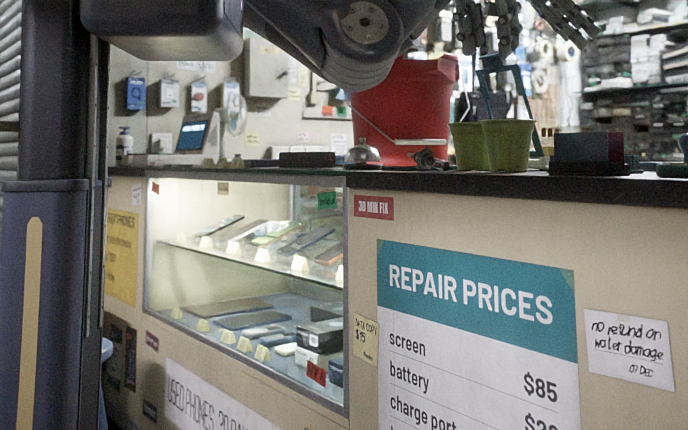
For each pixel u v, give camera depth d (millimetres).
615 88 4209
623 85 4114
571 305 914
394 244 1212
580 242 907
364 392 1267
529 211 975
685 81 3911
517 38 1048
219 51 1084
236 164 1779
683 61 3924
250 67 3078
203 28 940
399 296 1196
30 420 946
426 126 1651
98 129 1062
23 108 997
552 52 4406
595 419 882
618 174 942
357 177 1300
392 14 784
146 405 2150
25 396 948
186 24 935
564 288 924
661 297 817
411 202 1180
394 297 1207
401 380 1184
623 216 859
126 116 2817
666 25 4056
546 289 947
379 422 1228
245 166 1807
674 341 804
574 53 4313
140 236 2274
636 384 839
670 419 806
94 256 1040
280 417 1503
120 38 965
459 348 1076
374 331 1248
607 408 869
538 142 1271
